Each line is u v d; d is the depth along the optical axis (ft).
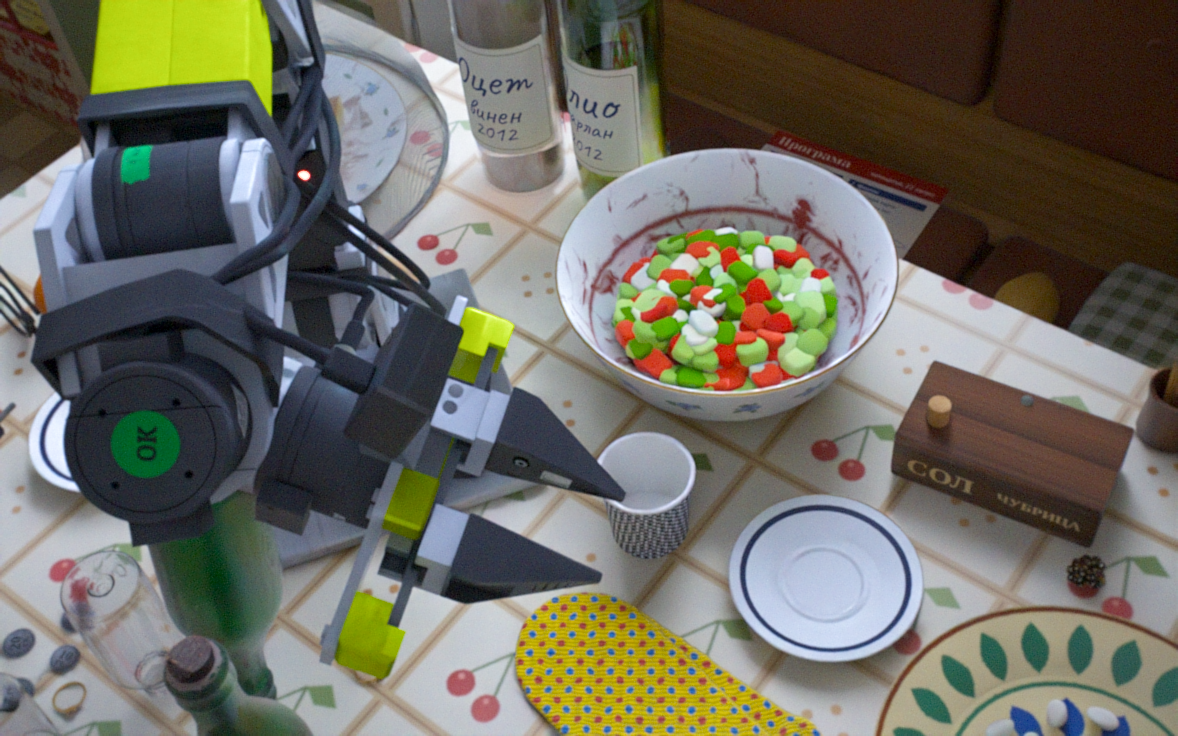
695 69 5.583
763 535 2.892
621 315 3.174
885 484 2.997
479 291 3.475
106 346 1.596
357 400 1.752
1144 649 2.629
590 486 1.913
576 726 2.673
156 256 1.721
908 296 3.344
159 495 1.601
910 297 3.341
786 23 4.936
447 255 3.567
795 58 5.197
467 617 2.869
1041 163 4.792
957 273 4.757
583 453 1.920
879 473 3.017
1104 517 2.900
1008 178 4.927
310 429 1.819
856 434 3.091
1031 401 2.926
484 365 1.997
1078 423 2.886
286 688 2.800
